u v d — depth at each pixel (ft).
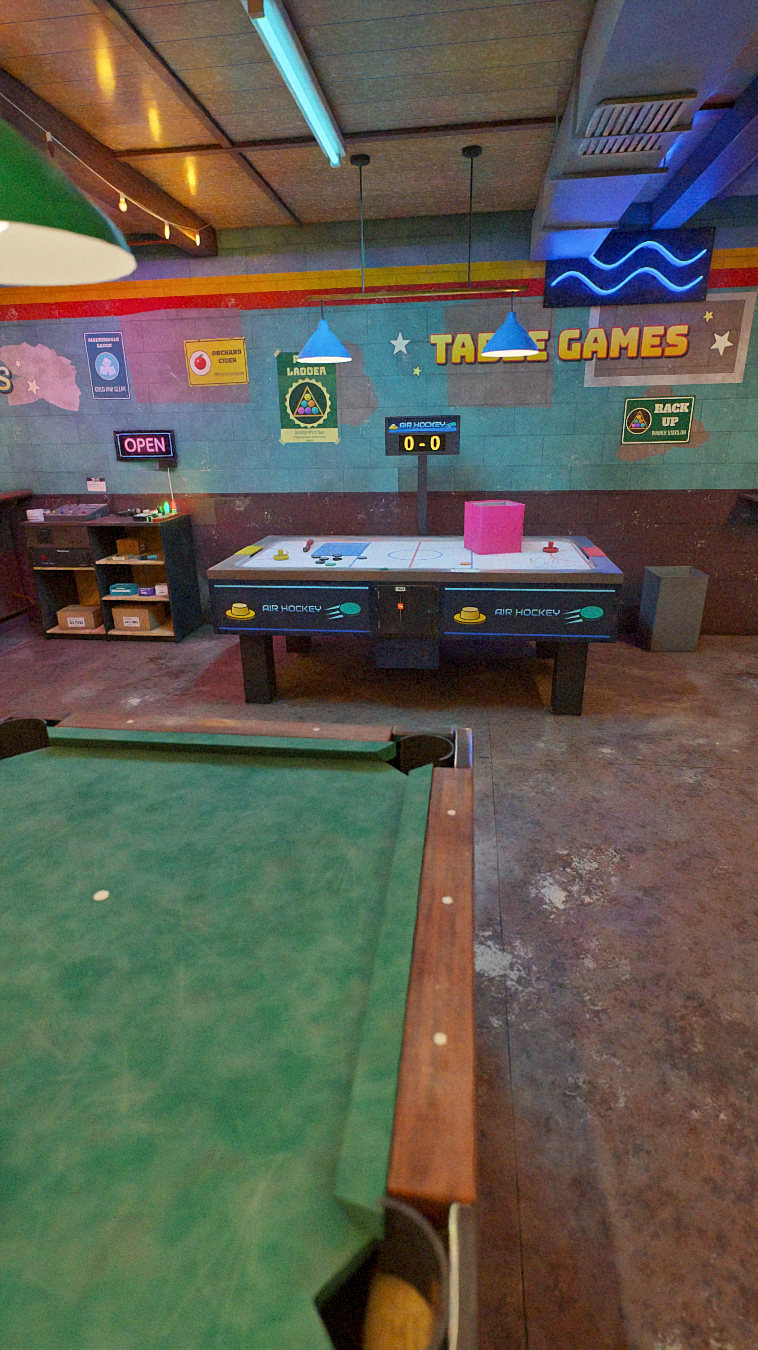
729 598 15.458
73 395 15.845
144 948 3.284
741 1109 4.955
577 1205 4.371
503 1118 4.928
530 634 11.026
